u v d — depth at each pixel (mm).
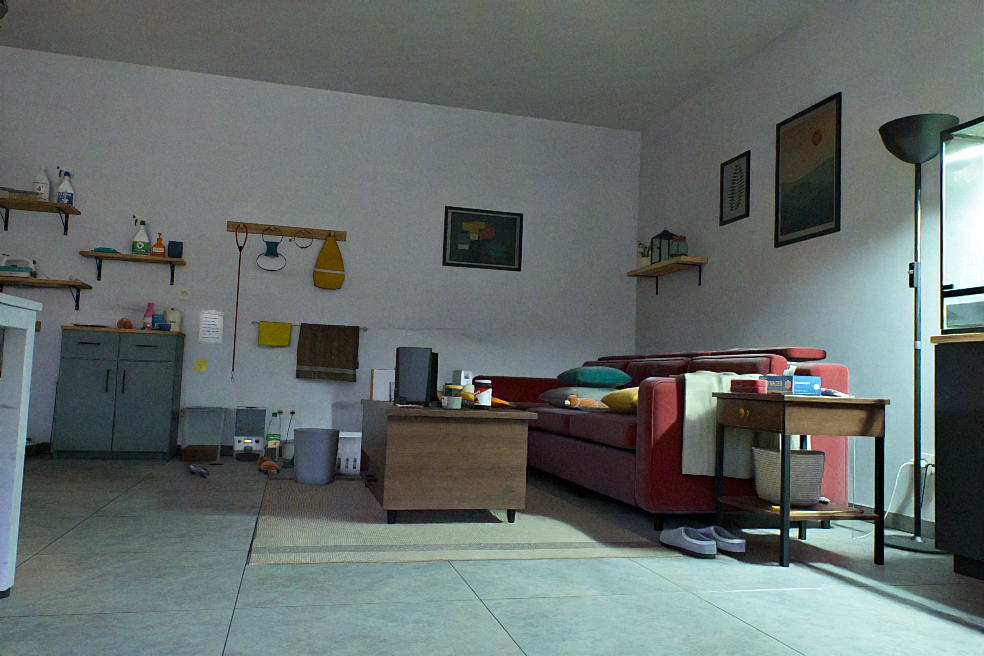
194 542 2445
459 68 4844
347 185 5300
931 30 3188
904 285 3249
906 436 3193
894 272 3308
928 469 3059
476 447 2908
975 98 2958
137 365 4557
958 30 3055
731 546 2561
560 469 3913
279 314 5133
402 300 5354
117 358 4531
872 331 3414
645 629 1746
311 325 5108
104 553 2257
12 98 4790
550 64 4728
